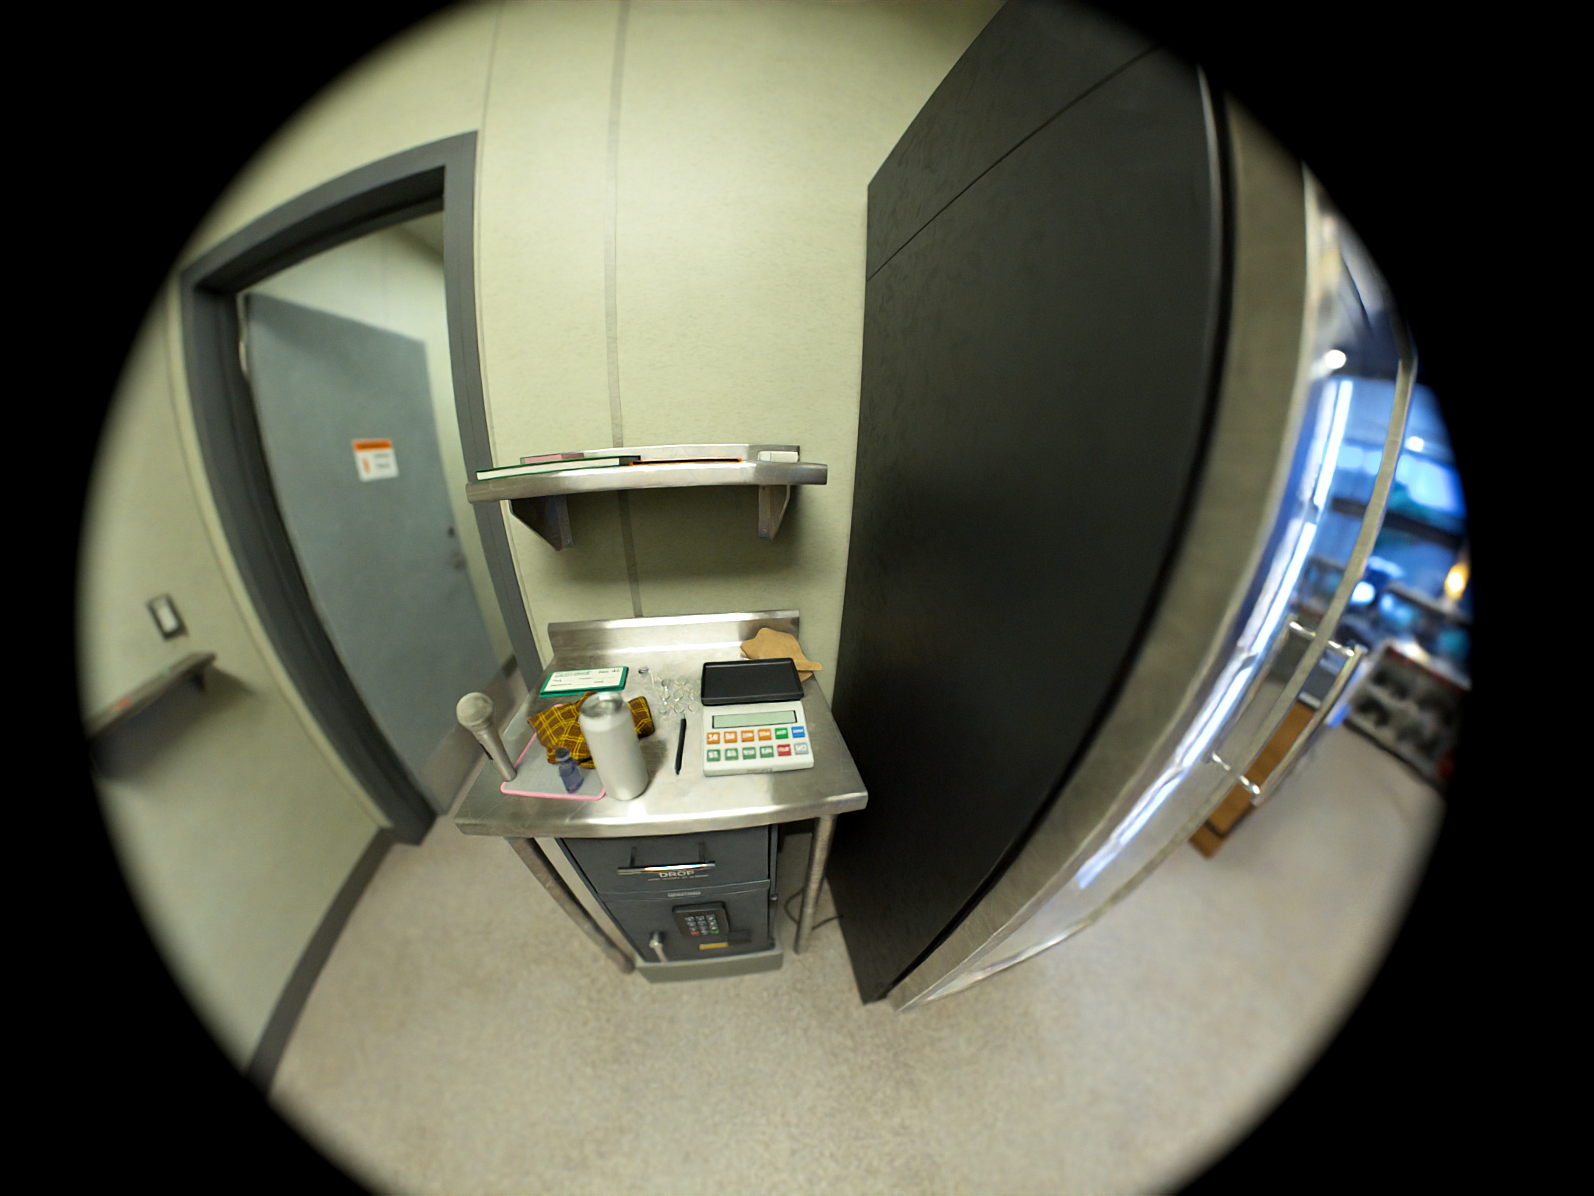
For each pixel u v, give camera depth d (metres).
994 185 0.241
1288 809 1.029
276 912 0.504
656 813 0.454
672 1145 0.466
